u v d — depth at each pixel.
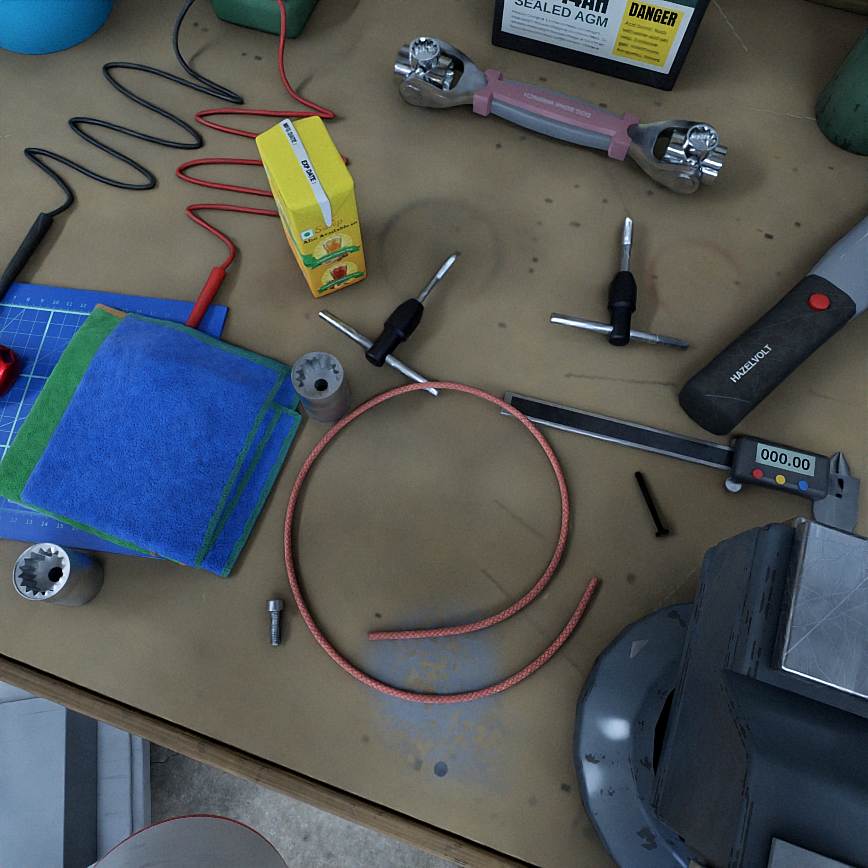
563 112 0.489
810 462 0.421
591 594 0.407
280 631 0.404
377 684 0.390
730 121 0.524
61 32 0.536
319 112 0.528
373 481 0.433
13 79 0.539
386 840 1.160
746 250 0.487
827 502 0.425
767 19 0.557
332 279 0.461
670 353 0.461
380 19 0.558
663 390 0.453
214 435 0.417
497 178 0.507
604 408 0.449
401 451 0.440
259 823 1.168
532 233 0.492
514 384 0.454
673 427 0.444
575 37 0.516
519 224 0.494
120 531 0.394
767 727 0.246
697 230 0.492
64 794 0.959
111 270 0.483
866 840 0.219
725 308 0.472
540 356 0.461
